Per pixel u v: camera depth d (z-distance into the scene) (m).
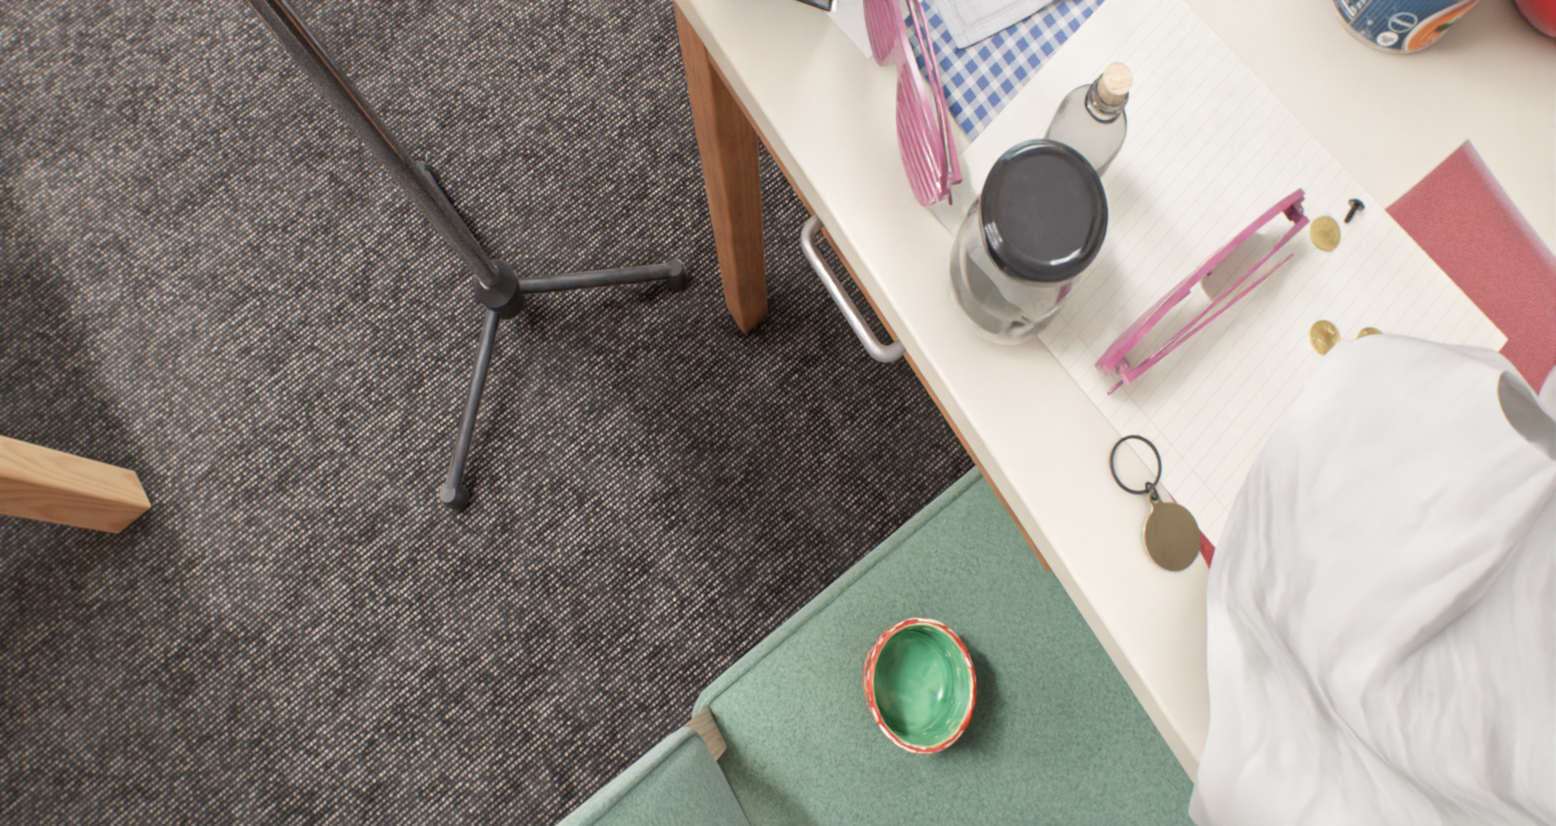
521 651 1.186
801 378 1.255
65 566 1.216
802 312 1.274
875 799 0.687
